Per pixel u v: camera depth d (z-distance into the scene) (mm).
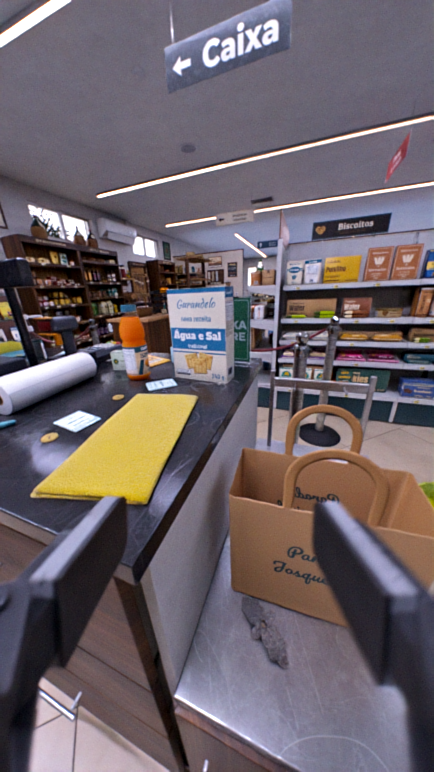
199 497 370
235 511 379
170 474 322
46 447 395
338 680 349
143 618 327
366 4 1398
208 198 4279
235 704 334
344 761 287
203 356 633
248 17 1203
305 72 1842
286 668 361
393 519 438
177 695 344
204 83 1901
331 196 4458
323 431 1922
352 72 1858
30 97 1938
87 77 1791
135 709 421
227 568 502
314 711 324
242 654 381
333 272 1997
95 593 66
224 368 618
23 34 1468
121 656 331
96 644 352
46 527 255
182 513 314
